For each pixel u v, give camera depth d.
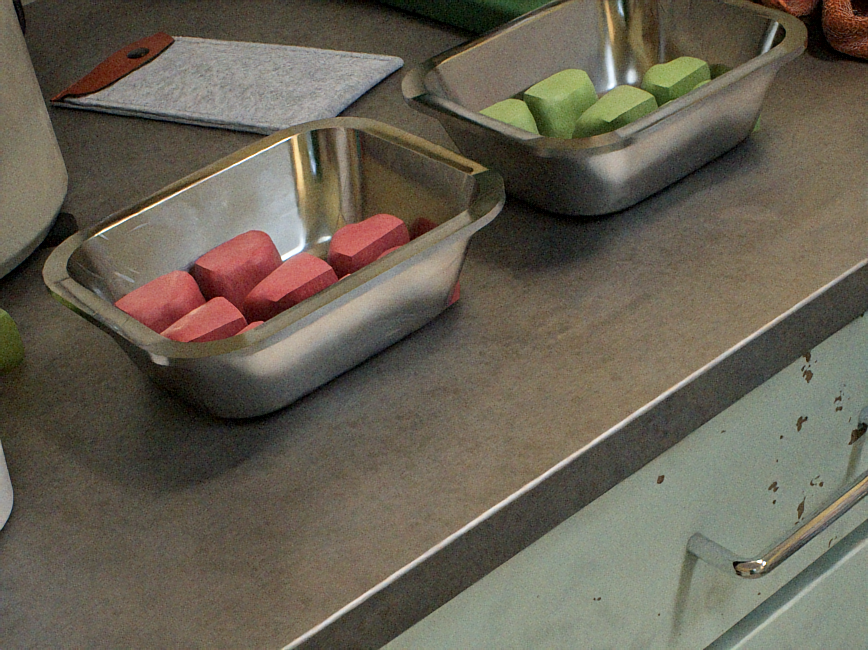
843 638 0.800
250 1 0.955
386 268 0.595
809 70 0.797
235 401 0.602
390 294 0.618
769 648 0.754
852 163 0.720
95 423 0.631
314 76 0.830
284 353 0.594
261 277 0.662
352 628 0.538
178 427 0.622
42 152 0.726
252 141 0.805
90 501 0.593
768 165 0.726
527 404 0.607
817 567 0.767
